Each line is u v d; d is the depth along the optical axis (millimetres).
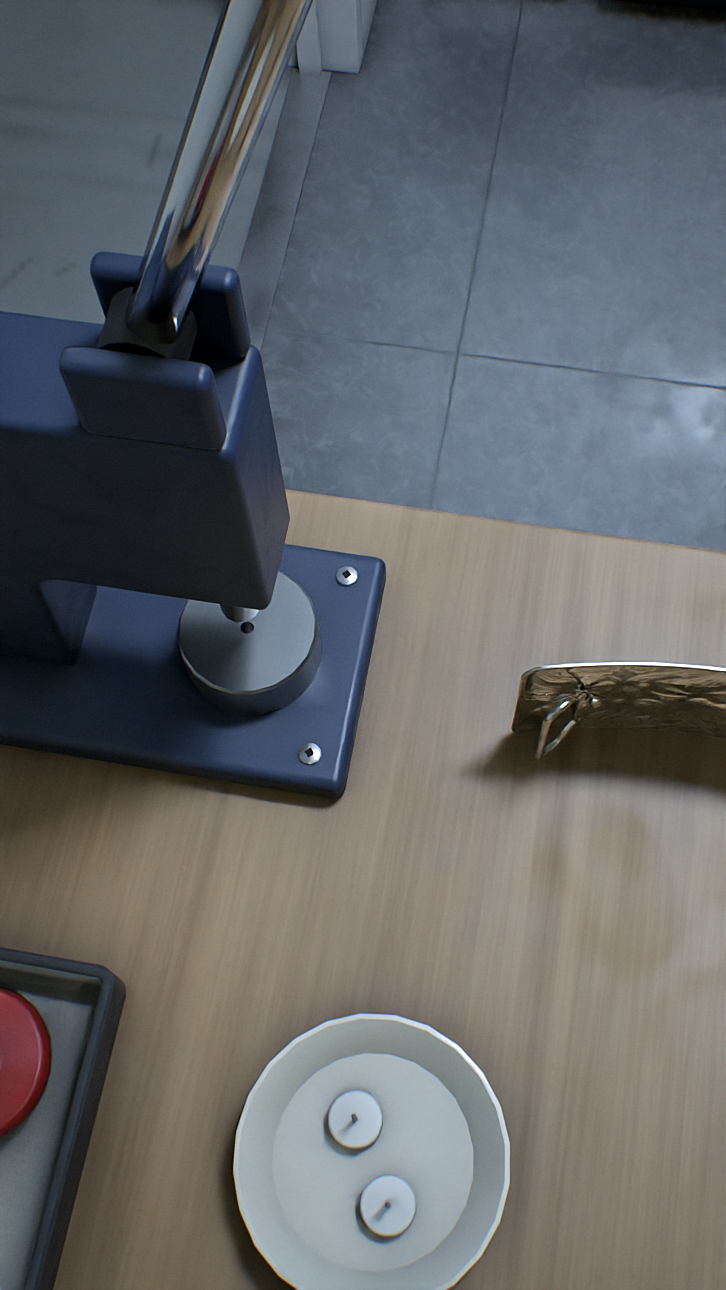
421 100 1657
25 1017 404
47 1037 404
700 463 1429
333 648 461
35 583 398
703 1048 416
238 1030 422
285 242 1567
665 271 1537
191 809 453
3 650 456
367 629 464
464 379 1482
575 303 1521
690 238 1556
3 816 454
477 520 496
